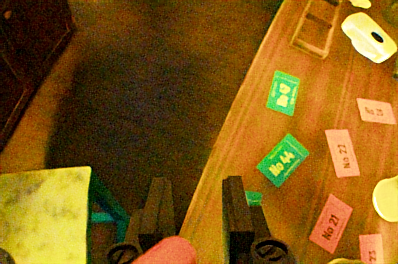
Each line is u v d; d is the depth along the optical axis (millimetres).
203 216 500
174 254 53
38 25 916
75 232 594
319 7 582
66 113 1312
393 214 533
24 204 570
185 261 55
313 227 536
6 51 810
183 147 1425
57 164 1294
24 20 798
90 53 1348
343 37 590
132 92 1389
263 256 91
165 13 1449
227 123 518
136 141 1381
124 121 1374
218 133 1463
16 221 564
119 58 1382
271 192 525
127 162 1367
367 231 559
